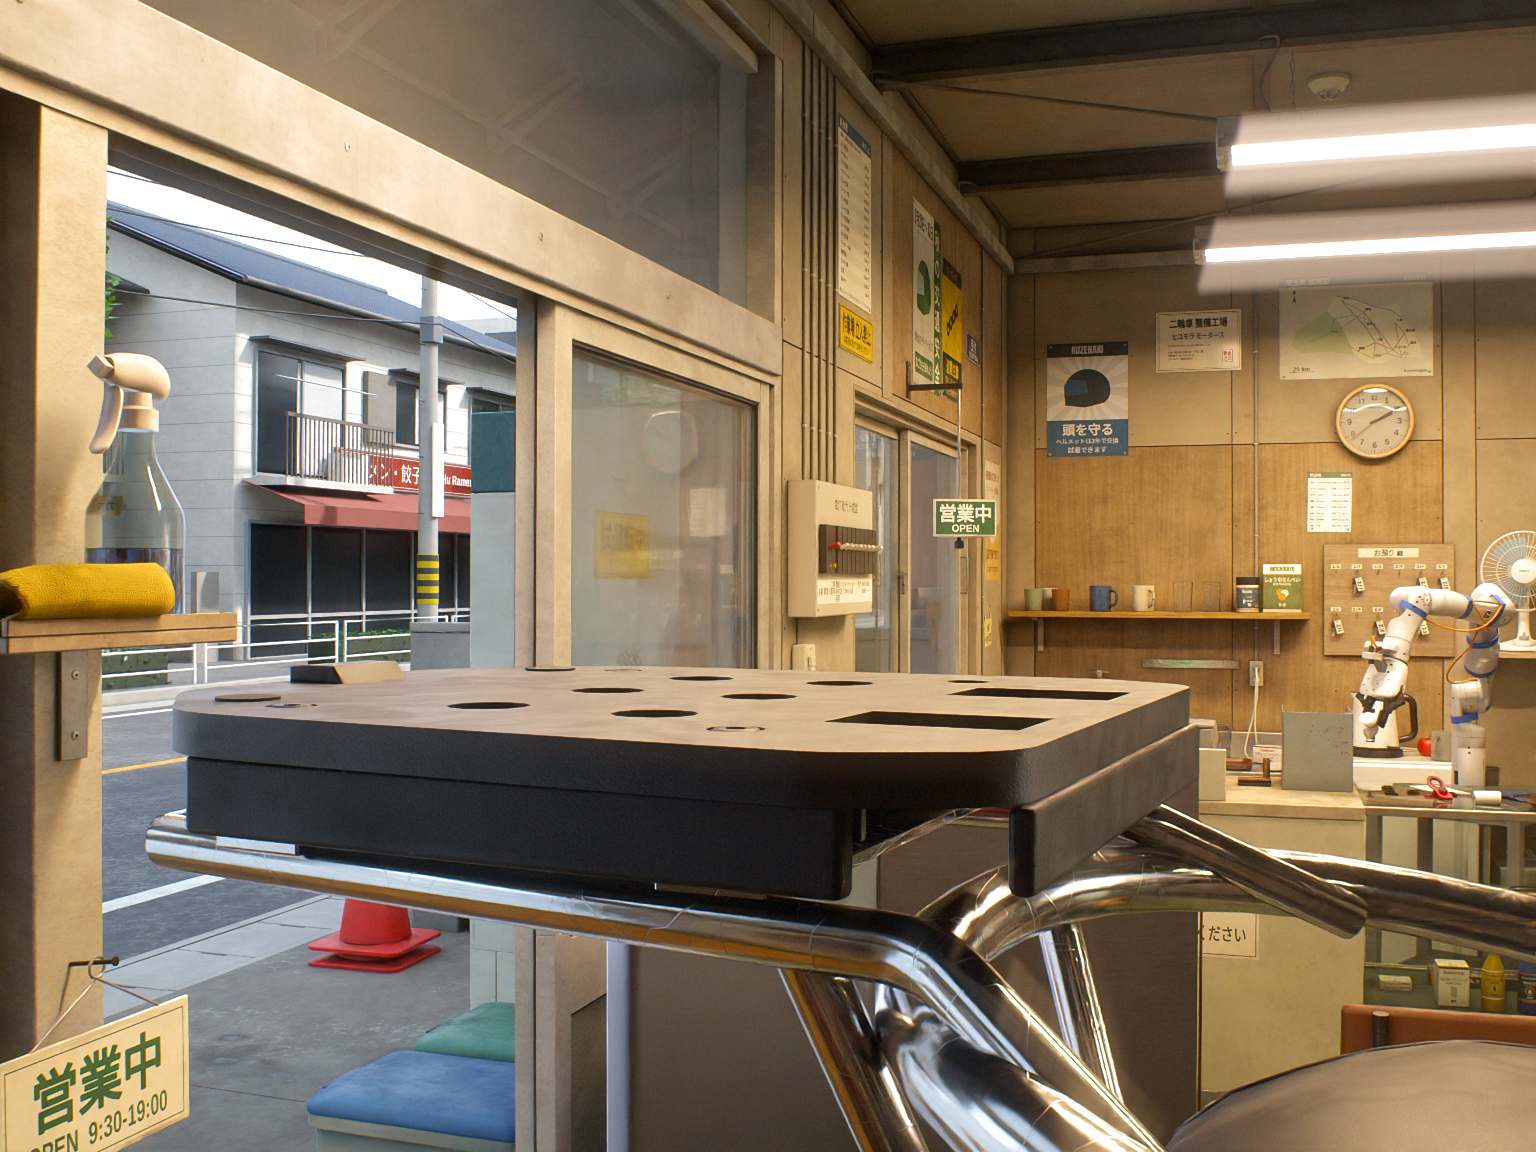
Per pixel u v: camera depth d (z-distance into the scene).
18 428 1.204
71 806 1.235
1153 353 5.500
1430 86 3.952
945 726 0.376
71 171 1.233
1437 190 5.024
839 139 3.458
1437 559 5.174
